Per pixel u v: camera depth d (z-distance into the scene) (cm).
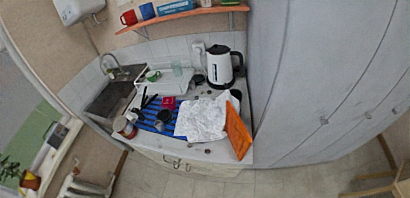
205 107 58.8
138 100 75.8
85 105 83.7
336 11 10.7
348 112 24.4
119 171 111.7
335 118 28.1
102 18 69.8
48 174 35.8
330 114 27.4
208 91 70.2
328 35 14.1
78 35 71.6
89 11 49.3
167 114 58.7
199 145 47.7
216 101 57.5
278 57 23.4
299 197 62.0
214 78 67.2
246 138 27.2
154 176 107.9
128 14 54.0
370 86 15.2
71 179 49.5
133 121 62.9
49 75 51.1
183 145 48.8
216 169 63.9
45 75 48.0
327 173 65.0
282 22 18.7
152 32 74.6
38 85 48.7
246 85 68.6
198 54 73.9
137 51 87.7
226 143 46.1
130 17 55.6
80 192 55.0
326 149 48.0
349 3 8.4
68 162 57.9
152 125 58.6
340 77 18.3
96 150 89.0
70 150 62.7
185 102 63.3
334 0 9.7
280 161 68.8
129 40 81.7
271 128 38.8
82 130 78.0
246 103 59.2
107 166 97.5
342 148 45.6
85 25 75.3
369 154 48.1
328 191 52.4
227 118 41.0
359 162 51.2
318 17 13.0
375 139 52.3
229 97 55.4
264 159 67.1
